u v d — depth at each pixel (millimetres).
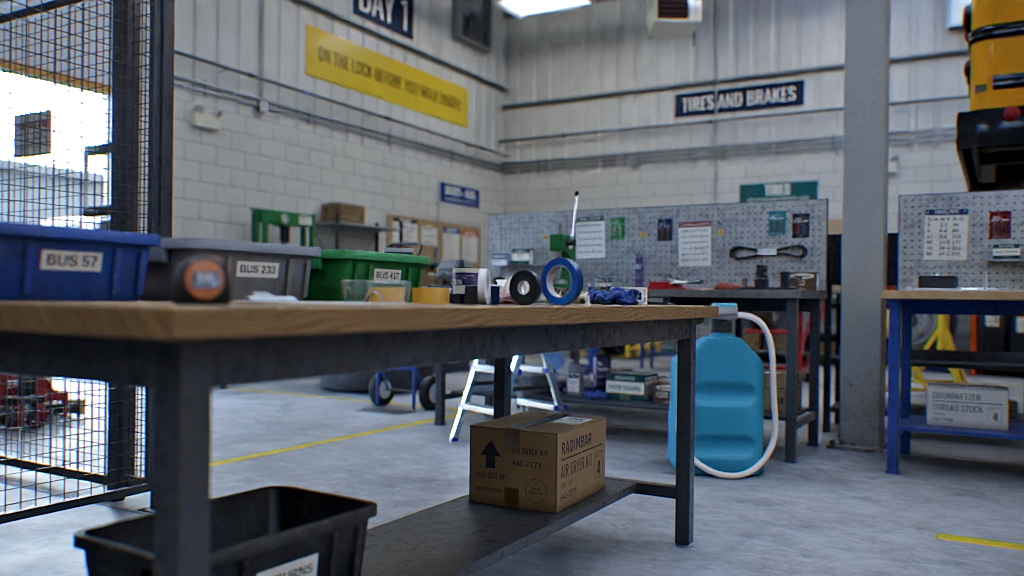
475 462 2603
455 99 13038
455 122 13046
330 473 3953
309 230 9764
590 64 13480
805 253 4959
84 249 1505
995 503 3527
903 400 4652
